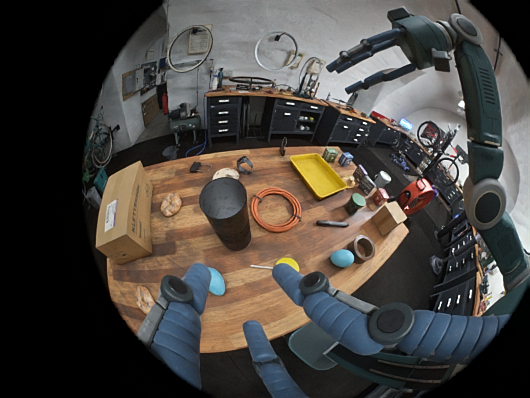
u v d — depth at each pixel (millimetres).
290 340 449
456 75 1137
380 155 3729
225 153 564
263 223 399
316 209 535
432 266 1412
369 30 1132
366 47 127
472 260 809
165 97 993
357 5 652
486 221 97
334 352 386
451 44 55
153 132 1272
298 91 1949
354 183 705
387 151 4355
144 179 214
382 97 3416
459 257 1170
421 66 120
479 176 111
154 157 1044
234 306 210
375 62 1989
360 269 406
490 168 89
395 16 75
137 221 133
